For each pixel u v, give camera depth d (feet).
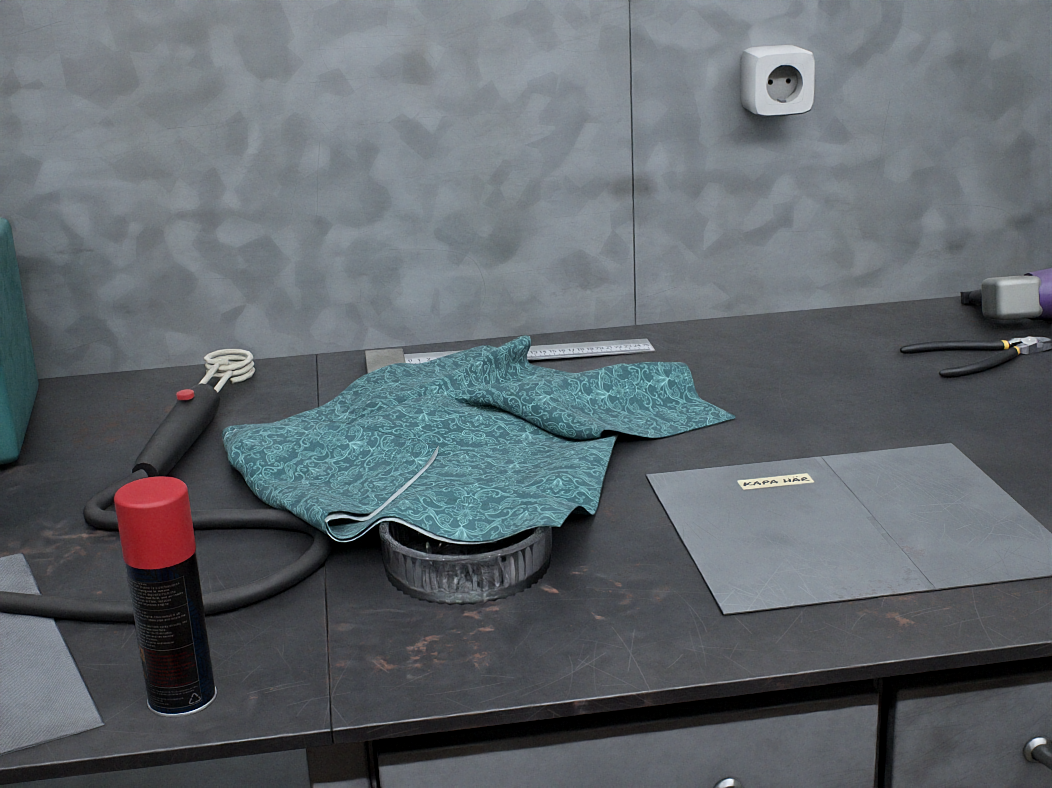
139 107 4.702
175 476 4.122
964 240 5.298
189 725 2.932
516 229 5.033
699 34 4.889
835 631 3.163
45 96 4.646
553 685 3.012
